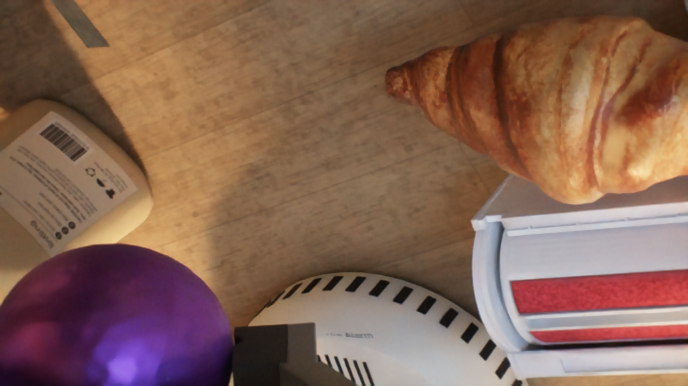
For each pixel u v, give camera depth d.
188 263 0.726
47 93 0.708
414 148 0.642
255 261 0.709
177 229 0.718
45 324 0.275
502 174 0.631
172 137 0.692
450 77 0.539
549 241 0.568
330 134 0.656
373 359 0.655
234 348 0.291
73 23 0.570
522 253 0.571
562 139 0.509
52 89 0.706
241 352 0.290
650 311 0.551
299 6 0.630
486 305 0.575
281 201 0.685
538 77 0.508
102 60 0.686
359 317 0.657
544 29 0.516
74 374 0.272
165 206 0.714
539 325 0.577
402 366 0.650
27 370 0.275
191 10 0.653
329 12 0.626
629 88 0.506
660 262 0.544
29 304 0.279
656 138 0.503
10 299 0.285
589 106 0.505
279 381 0.288
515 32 0.522
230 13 0.646
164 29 0.663
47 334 0.274
